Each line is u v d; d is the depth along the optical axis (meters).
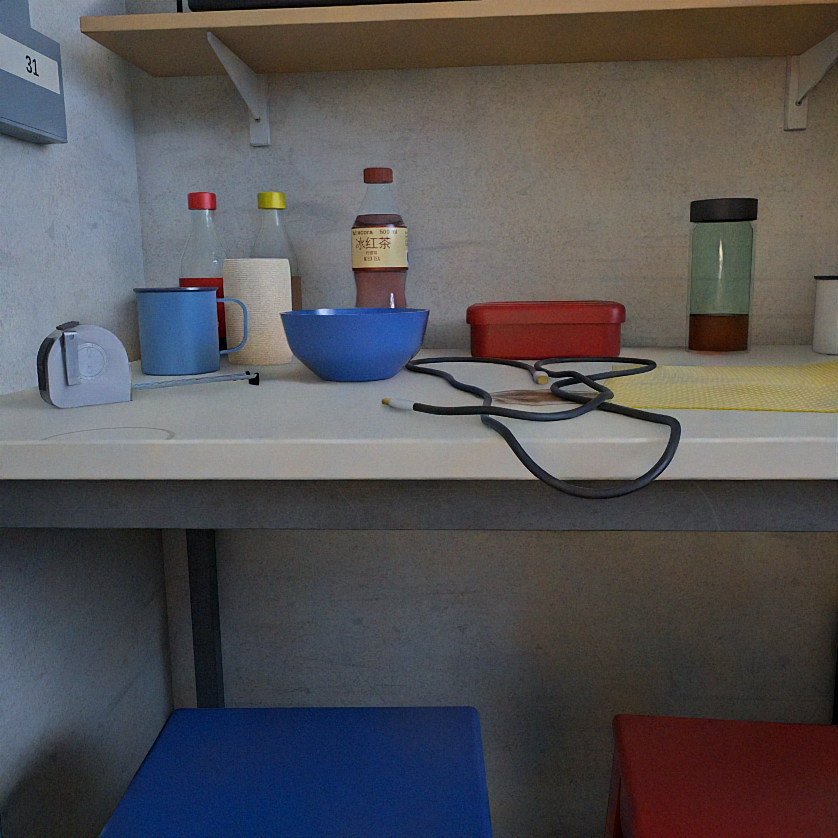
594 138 1.041
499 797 1.198
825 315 0.917
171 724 0.732
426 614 1.160
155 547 1.144
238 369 0.873
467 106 1.045
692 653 1.143
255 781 0.647
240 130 1.069
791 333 1.064
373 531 1.145
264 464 0.496
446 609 1.157
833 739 0.691
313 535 1.152
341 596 1.164
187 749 0.692
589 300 0.983
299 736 0.709
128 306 1.059
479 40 0.908
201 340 0.829
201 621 1.104
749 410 0.564
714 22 0.857
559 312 0.892
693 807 0.607
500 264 1.074
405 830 0.587
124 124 1.049
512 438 0.475
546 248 1.067
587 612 1.143
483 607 1.153
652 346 1.078
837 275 0.962
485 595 1.149
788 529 0.511
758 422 0.521
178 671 1.200
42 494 0.540
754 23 0.863
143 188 1.090
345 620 1.170
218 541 1.163
